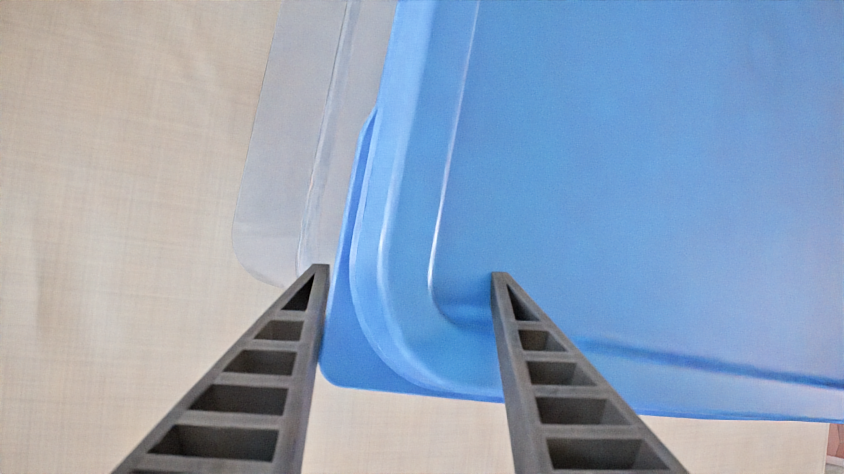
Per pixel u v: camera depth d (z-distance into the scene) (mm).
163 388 320
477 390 160
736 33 239
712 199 227
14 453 282
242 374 130
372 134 159
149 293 317
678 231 216
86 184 302
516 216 179
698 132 223
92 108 303
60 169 296
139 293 315
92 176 304
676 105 217
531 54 183
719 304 228
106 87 307
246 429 118
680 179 217
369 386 158
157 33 320
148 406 316
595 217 195
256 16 347
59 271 295
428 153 153
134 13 314
